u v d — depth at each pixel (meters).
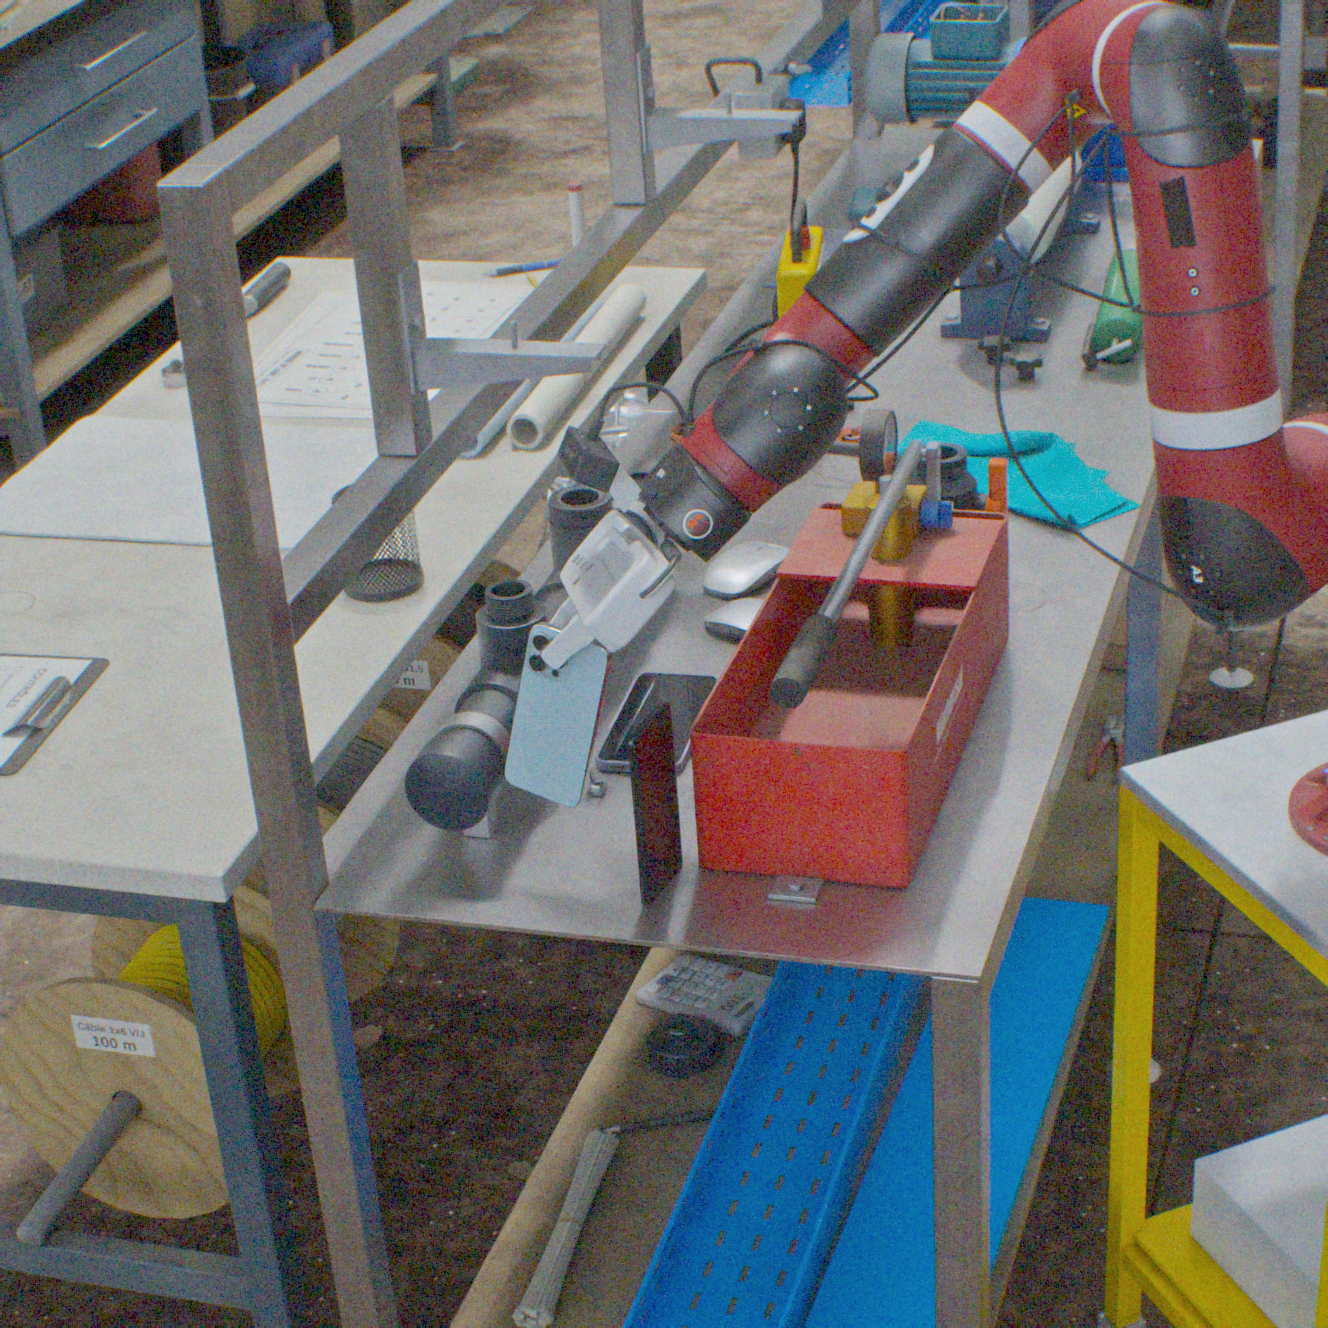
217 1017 2.434
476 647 2.690
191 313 2.031
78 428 3.188
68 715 2.579
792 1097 2.996
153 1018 2.767
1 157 4.982
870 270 2.240
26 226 5.080
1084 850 3.384
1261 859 2.450
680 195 3.097
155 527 2.925
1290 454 2.262
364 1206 2.471
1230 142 2.080
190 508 2.960
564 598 2.512
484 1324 2.716
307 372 3.290
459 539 2.847
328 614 2.720
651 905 2.255
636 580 2.097
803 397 2.122
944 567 2.439
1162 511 2.240
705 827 2.269
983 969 2.143
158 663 2.657
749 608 2.651
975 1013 2.151
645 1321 2.686
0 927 3.991
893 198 2.243
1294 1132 2.835
